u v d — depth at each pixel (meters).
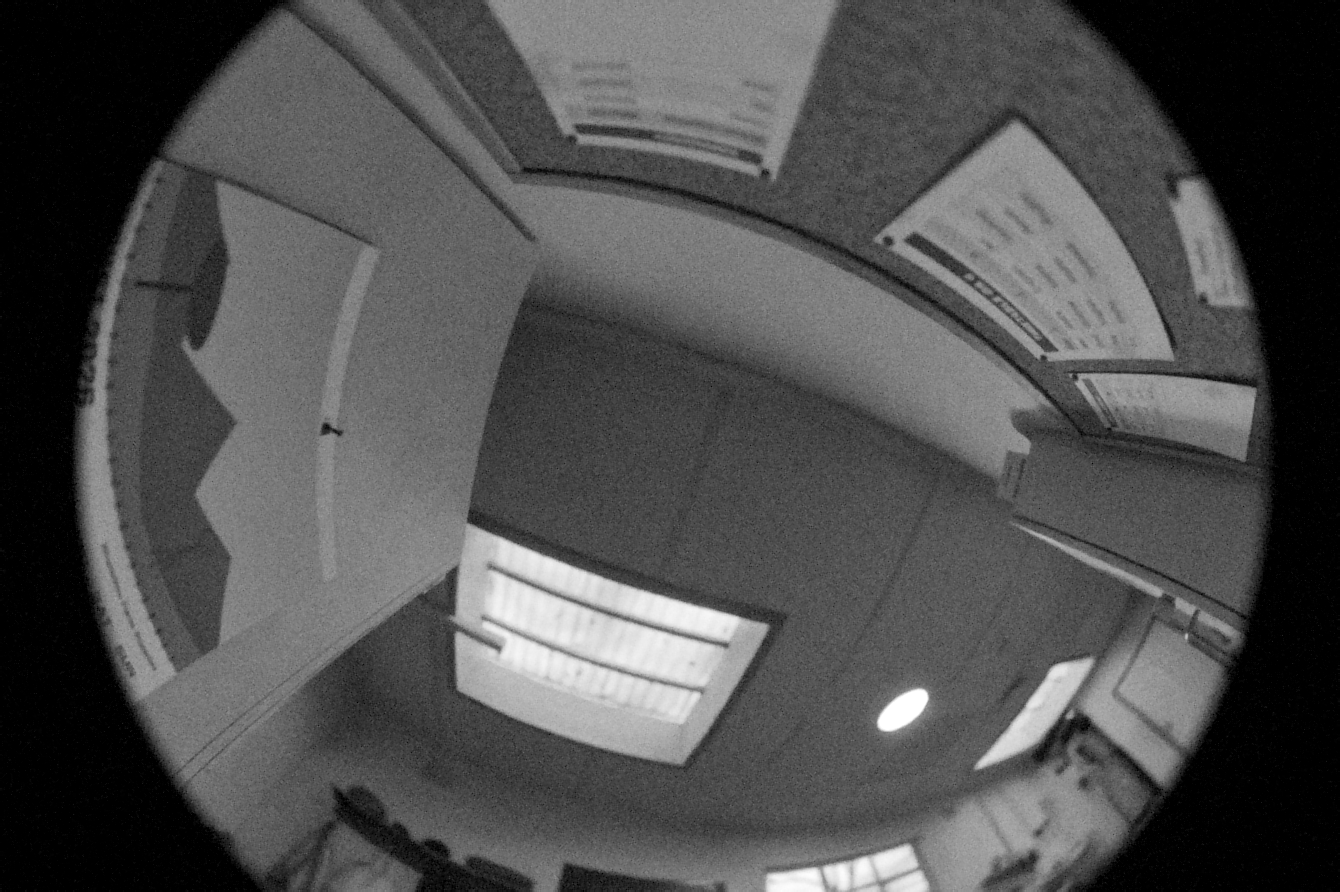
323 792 0.511
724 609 1.127
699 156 0.166
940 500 1.084
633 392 1.057
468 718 1.288
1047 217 0.071
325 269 0.131
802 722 1.226
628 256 0.414
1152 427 0.101
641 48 0.082
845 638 1.165
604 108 0.132
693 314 0.609
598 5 0.054
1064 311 0.116
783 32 0.058
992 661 1.206
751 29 0.061
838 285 0.302
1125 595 1.191
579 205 0.294
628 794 1.343
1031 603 1.156
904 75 0.057
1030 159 0.052
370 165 0.122
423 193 0.189
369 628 0.273
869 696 1.214
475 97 0.115
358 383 0.213
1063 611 1.174
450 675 1.220
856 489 1.084
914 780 1.371
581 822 1.258
